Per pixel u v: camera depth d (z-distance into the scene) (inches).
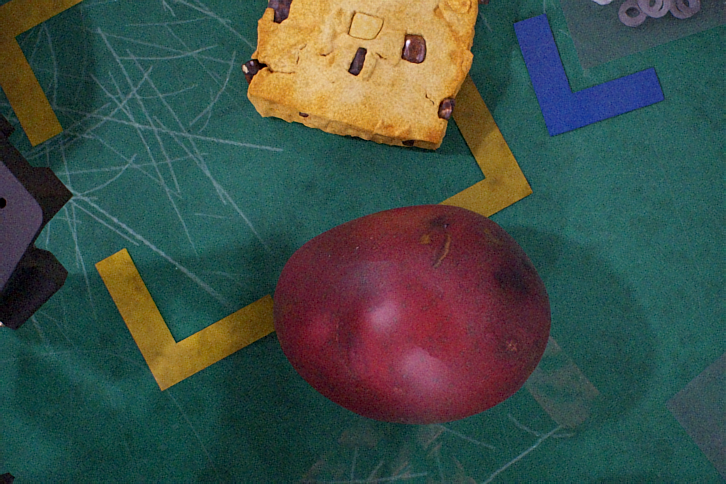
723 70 23.48
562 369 23.29
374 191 23.35
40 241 23.27
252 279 23.28
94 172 23.31
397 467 23.21
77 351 23.21
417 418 21.25
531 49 23.41
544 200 23.38
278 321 21.79
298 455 23.20
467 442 23.24
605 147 23.41
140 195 23.31
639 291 23.34
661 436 23.27
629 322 23.33
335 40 22.69
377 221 21.53
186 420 23.20
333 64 22.63
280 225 23.32
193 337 23.21
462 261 20.84
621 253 23.36
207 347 23.21
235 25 23.41
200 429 23.20
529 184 23.38
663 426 23.28
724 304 23.35
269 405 23.22
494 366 20.88
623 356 23.31
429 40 22.71
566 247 23.35
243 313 23.23
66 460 23.16
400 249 20.93
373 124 22.65
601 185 23.39
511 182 23.35
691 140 23.43
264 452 23.20
